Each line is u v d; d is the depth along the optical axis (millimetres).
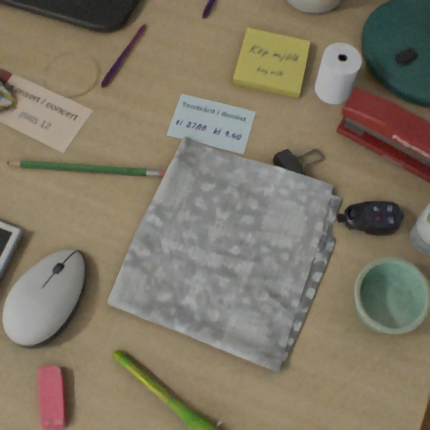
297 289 604
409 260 623
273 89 691
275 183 643
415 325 560
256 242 621
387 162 666
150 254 613
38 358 574
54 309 561
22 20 730
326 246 624
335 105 692
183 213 631
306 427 557
